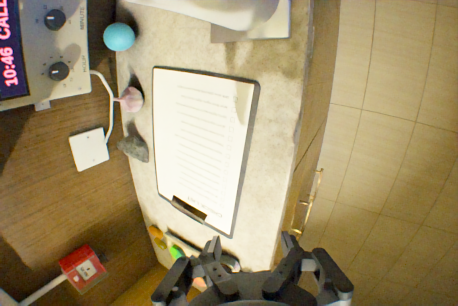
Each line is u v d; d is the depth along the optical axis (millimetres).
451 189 775
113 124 437
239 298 105
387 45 759
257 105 264
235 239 387
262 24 212
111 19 346
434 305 969
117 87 420
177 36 289
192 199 401
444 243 854
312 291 1560
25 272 262
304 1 187
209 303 102
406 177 907
